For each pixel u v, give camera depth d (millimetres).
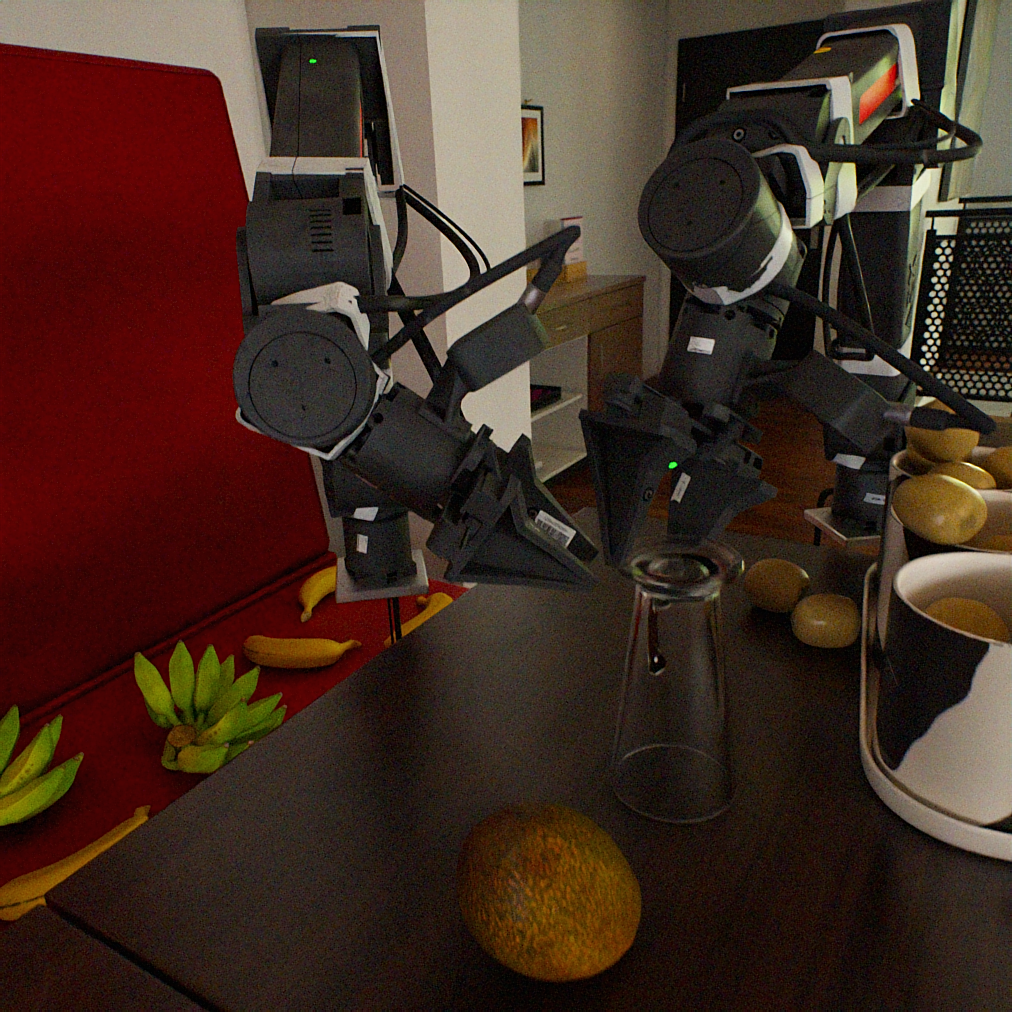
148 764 1116
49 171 1246
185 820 519
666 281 5895
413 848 488
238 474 1531
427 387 1687
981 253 4728
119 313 1336
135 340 1359
